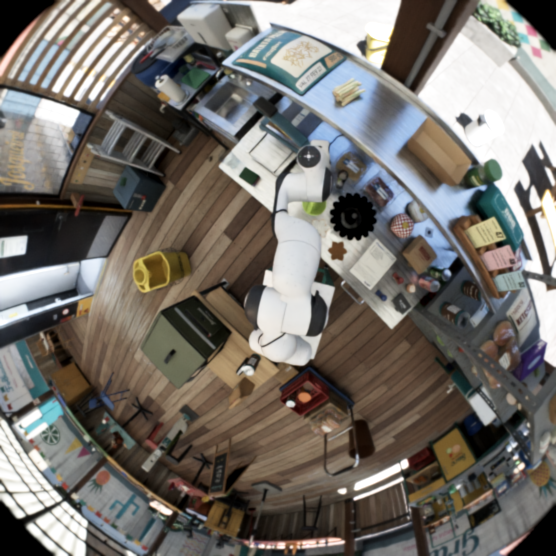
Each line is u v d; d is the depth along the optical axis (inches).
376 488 92.15
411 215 33.68
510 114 39.19
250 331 76.06
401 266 36.87
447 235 18.15
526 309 17.00
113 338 104.06
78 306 92.42
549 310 51.21
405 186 18.37
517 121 38.57
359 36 49.88
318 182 22.03
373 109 16.92
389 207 35.38
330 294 41.86
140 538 68.49
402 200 34.60
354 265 38.51
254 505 120.22
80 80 22.70
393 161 17.79
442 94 49.82
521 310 17.54
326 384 75.11
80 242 66.13
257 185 39.17
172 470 130.24
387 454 84.38
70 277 95.67
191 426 104.60
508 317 19.09
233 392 58.80
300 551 152.27
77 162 44.58
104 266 94.85
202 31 17.31
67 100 24.27
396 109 16.34
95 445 91.61
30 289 64.14
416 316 51.89
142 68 30.64
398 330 72.57
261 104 26.75
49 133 62.08
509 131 42.88
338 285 74.00
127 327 98.70
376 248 37.16
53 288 83.96
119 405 121.45
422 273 36.21
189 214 79.58
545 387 6.66
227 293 75.79
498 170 11.34
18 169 32.73
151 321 94.04
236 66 18.19
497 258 14.55
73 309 88.89
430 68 10.76
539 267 51.38
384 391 77.92
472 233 15.86
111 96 36.63
